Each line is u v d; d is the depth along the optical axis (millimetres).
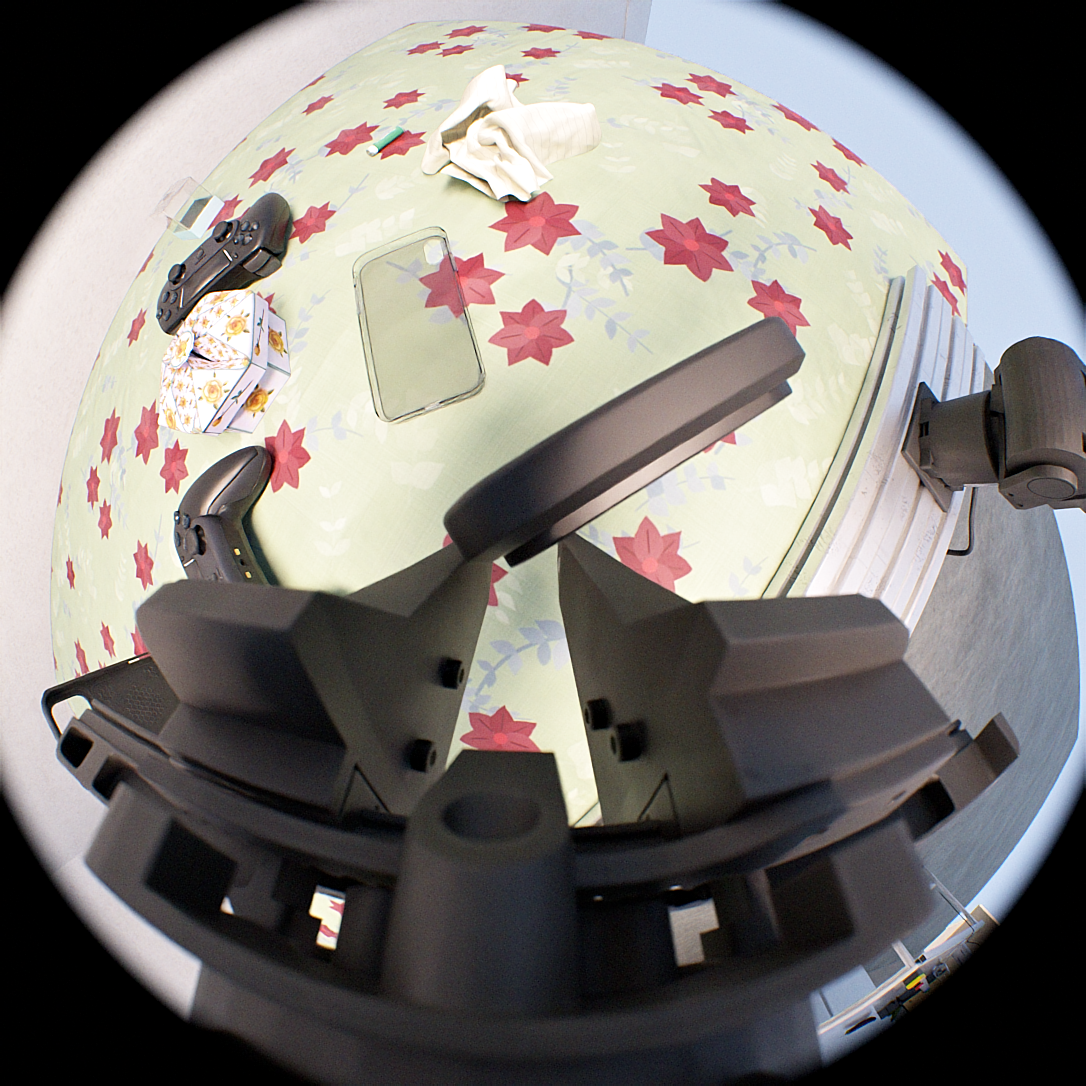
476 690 234
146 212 207
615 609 56
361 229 211
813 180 187
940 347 161
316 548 231
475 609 87
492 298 214
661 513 221
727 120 185
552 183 203
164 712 185
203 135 179
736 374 53
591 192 203
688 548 222
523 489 56
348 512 228
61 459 296
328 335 219
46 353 175
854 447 196
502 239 209
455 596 72
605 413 55
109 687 148
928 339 161
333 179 205
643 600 59
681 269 207
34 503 252
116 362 226
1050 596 898
